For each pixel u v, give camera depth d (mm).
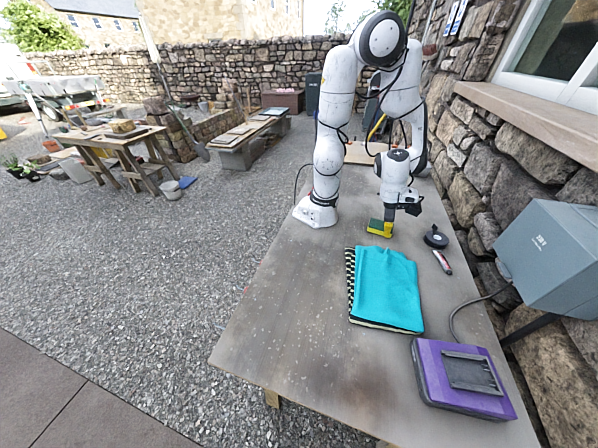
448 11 1872
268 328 591
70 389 1119
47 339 1326
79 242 2027
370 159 1430
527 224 491
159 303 1499
